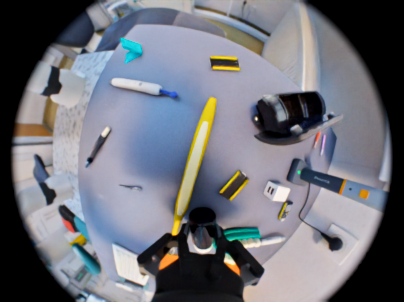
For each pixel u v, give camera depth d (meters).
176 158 0.147
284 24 0.265
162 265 0.189
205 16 0.577
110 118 0.129
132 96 0.126
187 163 0.136
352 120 0.107
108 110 0.126
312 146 0.159
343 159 0.135
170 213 0.163
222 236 0.113
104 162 0.141
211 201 0.162
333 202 0.134
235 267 0.208
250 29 0.603
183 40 0.111
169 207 0.161
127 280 0.222
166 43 0.110
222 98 0.136
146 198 0.156
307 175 0.131
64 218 0.432
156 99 0.130
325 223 0.132
